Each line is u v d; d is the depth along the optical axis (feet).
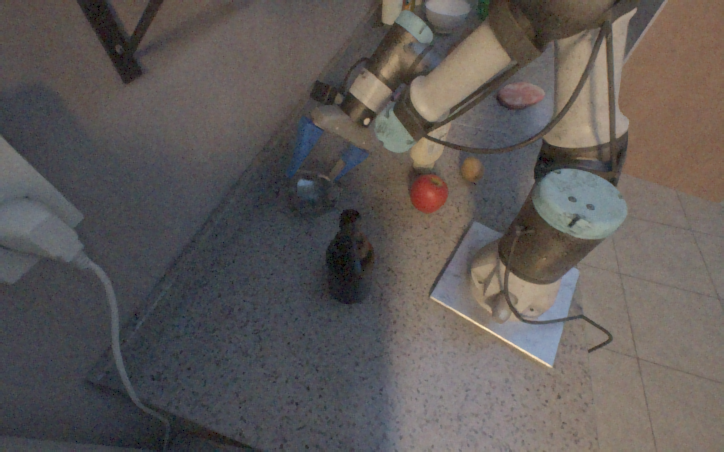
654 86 5.066
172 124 1.322
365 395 1.373
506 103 2.691
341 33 2.881
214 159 1.637
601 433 3.594
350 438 1.279
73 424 1.237
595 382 3.914
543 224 1.149
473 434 1.292
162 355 1.463
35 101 0.861
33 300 0.984
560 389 1.396
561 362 1.465
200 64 1.384
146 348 1.422
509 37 0.928
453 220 1.963
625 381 3.925
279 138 2.122
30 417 1.069
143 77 1.144
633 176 6.138
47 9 0.835
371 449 1.258
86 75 0.965
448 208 2.022
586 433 1.299
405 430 1.298
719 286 4.729
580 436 1.292
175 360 1.451
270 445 1.262
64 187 0.986
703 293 4.657
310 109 2.488
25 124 0.853
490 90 1.056
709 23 4.328
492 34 0.970
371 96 1.630
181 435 1.885
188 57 1.313
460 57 1.085
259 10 1.676
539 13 0.849
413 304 1.628
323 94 1.786
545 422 1.320
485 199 2.072
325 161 2.276
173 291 1.497
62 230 0.776
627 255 5.042
